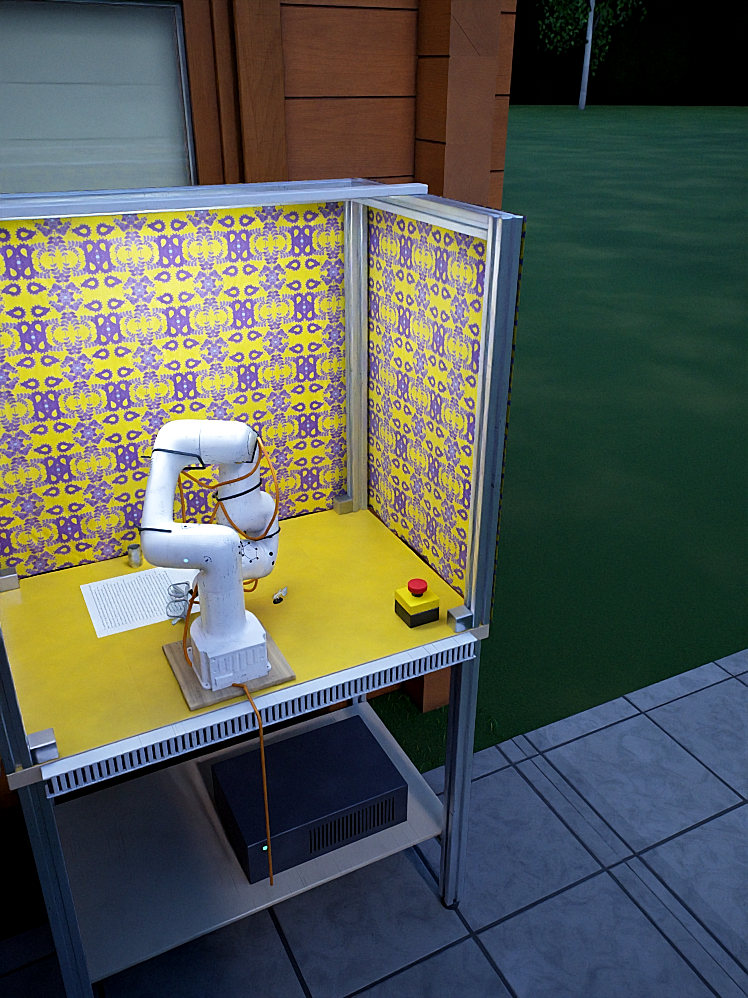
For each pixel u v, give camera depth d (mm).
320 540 2001
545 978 1928
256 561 1609
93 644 1636
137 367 1777
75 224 1607
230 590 1468
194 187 1658
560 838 2274
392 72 1954
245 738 2587
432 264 1631
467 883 2147
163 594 1792
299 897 2108
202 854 1939
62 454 1780
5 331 1634
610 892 2127
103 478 1841
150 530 1439
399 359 1832
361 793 1945
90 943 1747
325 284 1885
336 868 1905
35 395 1708
